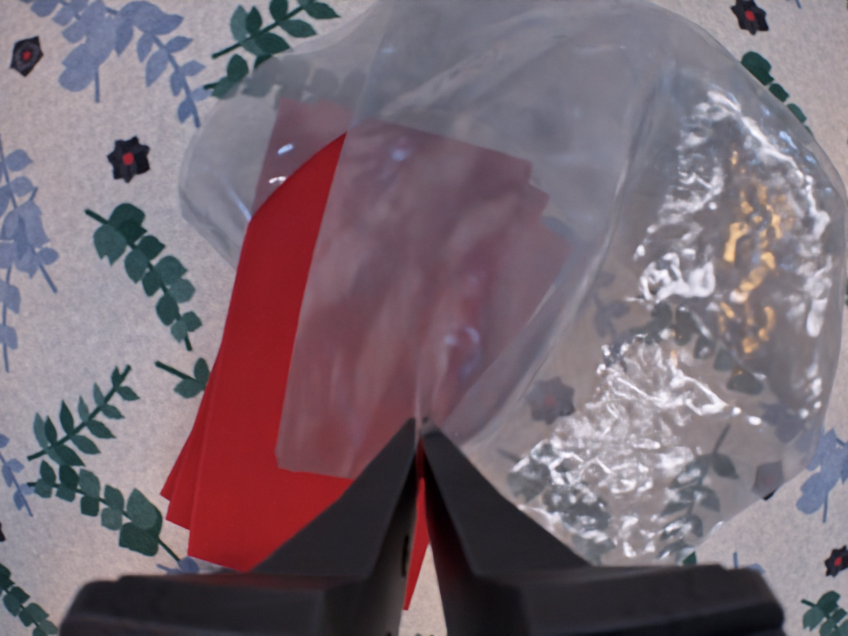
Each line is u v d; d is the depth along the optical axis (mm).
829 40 246
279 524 218
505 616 53
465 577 74
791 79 248
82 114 238
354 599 59
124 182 242
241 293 208
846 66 248
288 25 238
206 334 250
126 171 242
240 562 219
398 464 100
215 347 251
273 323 210
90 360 249
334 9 238
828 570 275
